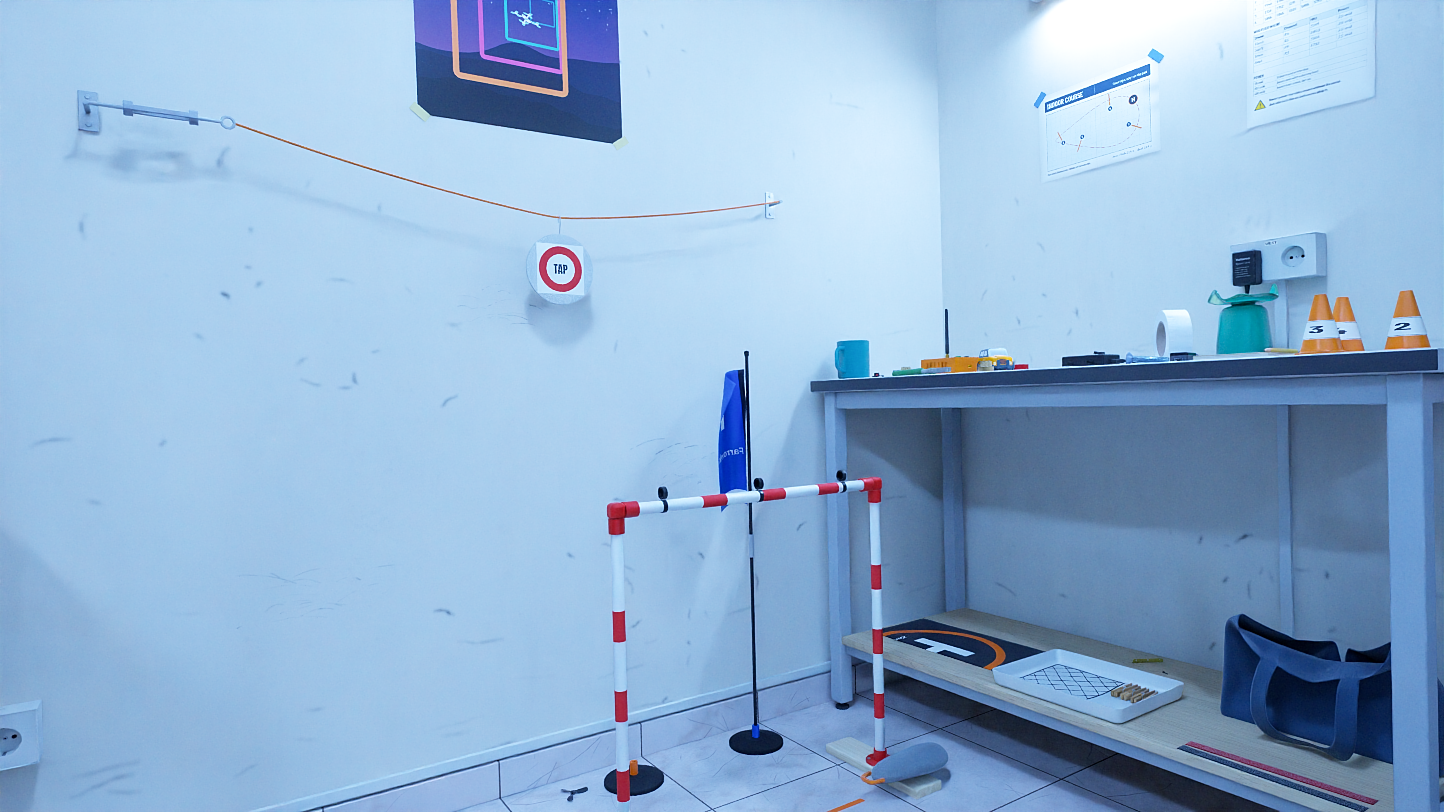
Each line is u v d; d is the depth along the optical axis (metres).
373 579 1.463
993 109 2.133
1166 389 1.306
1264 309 1.480
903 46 2.213
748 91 1.927
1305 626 1.566
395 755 1.482
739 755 1.739
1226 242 1.667
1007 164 2.101
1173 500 1.770
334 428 1.430
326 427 1.423
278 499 1.381
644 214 1.771
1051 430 2.014
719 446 1.775
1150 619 1.818
